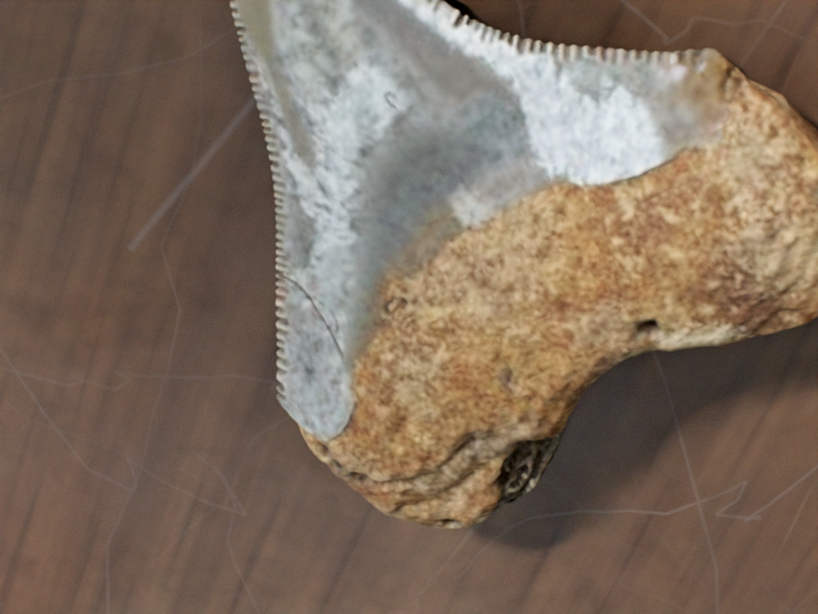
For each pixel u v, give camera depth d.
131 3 0.181
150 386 0.204
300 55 0.171
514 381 0.178
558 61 0.166
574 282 0.171
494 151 0.170
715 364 0.190
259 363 0.200
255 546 0.214
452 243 0.174
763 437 0.194
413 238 0.176
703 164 0.164
